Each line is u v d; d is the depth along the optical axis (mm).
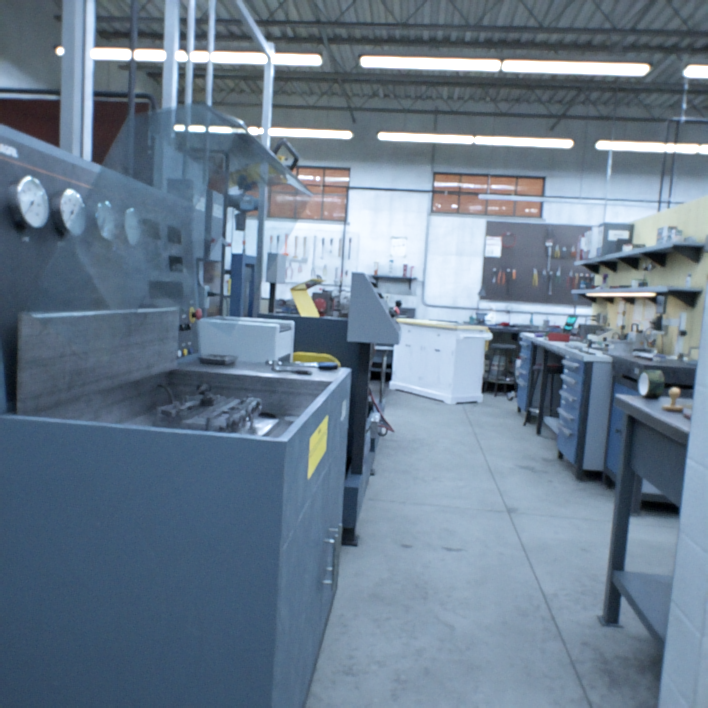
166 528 1254
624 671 2160
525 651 2245
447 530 3367
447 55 5362
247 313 4650
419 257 9577
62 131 1809
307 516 1556
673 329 4714
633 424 2397
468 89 8806
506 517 3629
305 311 4678
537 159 9288
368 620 2390
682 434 1848
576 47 7071
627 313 5760
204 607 1261
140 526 1259
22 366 1279
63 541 1278
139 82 8729
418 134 7925
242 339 2548
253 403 1749
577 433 4485
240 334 2547
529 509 3795
